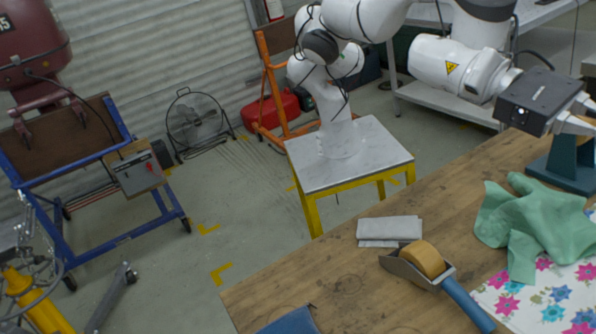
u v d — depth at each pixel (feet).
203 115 11.171
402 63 12.796
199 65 11.502
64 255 7.515
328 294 3.111
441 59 2.373
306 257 3.490
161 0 10.505
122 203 10.292
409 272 2.873
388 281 3.085
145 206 9.923
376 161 4.741
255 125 11.038
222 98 12.138
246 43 11.930
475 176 3.873
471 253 3.127
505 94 2.123
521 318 2.604
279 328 2.928
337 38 3.328
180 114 10.872
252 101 12.606
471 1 2.291
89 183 11.235
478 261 3.050
